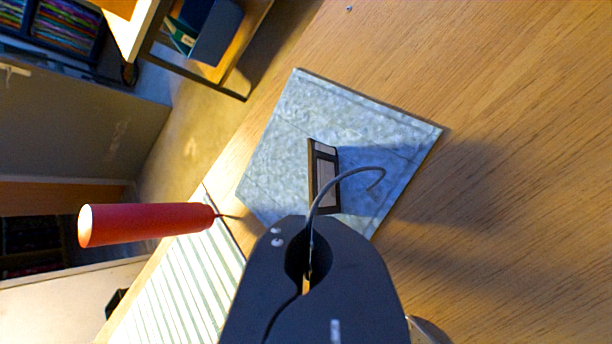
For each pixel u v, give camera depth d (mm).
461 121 262
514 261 230
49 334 1453
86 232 290
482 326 239
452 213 260
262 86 1705
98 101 1951
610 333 195
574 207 211
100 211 295
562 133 219
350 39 345
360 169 209
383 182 299
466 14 268
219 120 1946
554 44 226
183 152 2203
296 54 398
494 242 239
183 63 2324
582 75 214
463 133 261
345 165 329
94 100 1930
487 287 239
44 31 3215
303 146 370
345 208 325
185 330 500
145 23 1099
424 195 277
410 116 292
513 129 238
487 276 240
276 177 395
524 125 233
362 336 77
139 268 2045
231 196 459
